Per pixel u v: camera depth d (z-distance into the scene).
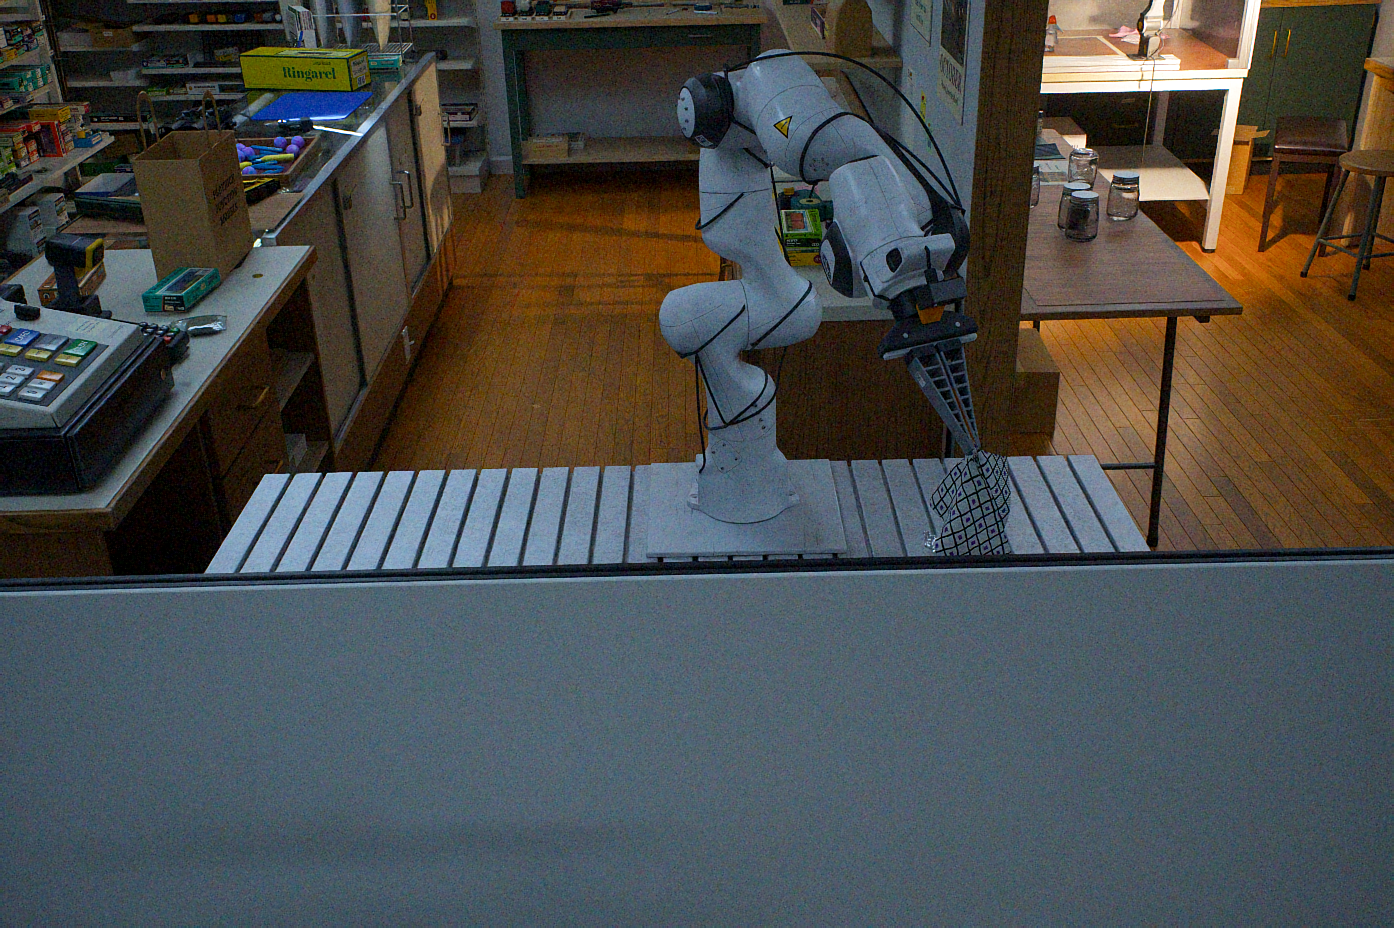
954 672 1.074
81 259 2.701
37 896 1.166
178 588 1.036
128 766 1.106
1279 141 5.747
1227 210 6.490
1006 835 1.149
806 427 2.990
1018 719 1.095
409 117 4.943
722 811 1.134
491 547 2.221
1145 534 3.785
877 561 1.050
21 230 5.600
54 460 2.091
